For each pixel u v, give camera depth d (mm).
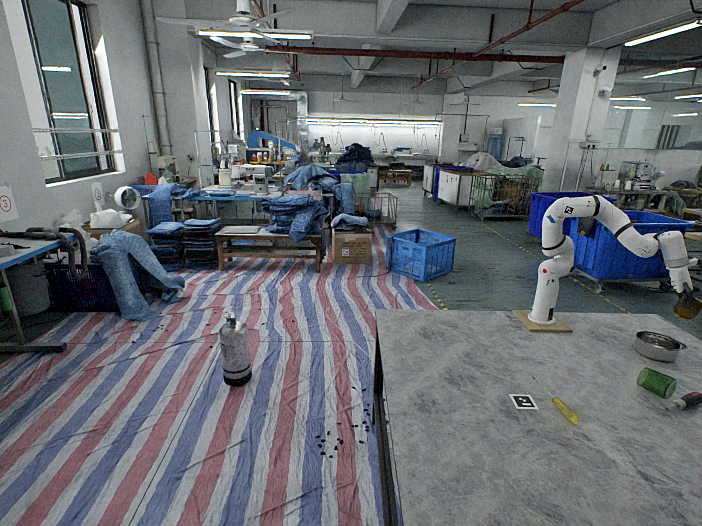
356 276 4448
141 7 5725
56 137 4170
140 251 3544
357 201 7890
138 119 5666
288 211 4375
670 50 6333
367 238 4768
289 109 13950
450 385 1411
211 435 2090
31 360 2716
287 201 4348
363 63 8661
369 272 4585
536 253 5494
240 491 1771
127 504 1697
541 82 13361
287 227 4414
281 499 1737
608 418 1264
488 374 1481
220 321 3331
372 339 3097
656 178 6719
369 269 4686
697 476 1053
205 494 1752
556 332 1812
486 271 4717
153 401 2339
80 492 1745
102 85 4950
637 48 6294
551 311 1842
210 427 2146
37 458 1919
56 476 1824
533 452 1120
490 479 1029
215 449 1999
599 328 1860
